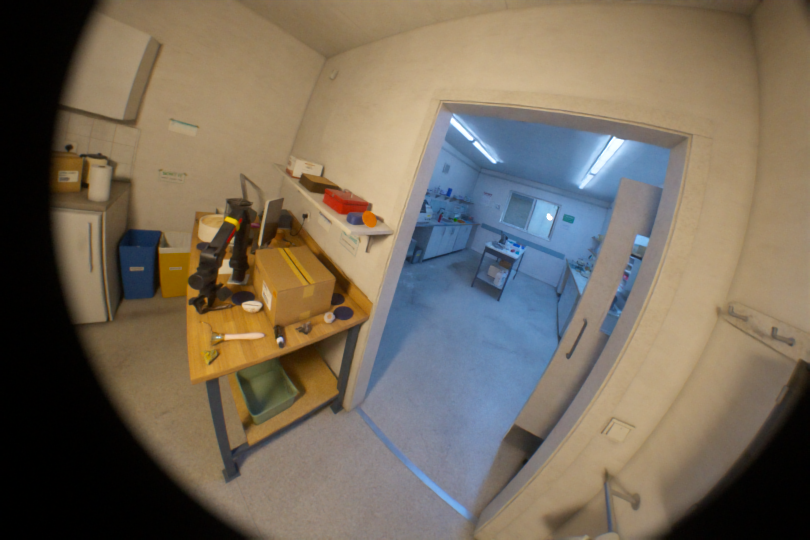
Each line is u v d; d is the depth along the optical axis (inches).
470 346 77.94
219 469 14.55
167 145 39.29
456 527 18.93
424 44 43.23
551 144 96.81
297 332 25.99
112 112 22.03
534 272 203.24
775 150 11.11
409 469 28.54
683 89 18.42
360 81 54.77
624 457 13.92
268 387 29.39
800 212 7.91
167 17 29.03
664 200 20.81
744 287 11.71
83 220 16.52
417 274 131.54
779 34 9.60
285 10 46.61
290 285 26.55
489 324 98.59
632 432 14.40
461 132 123.49
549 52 28.17
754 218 12.69
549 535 13.38
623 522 8.13
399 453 31.43
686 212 16.92
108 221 22.19
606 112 22.78
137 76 25.12
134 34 21.13
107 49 17.46
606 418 16.24
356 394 38.25
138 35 21.92
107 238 21.89
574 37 26.41
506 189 233.96
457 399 50.90
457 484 27.28
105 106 20.43
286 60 62.79
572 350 36.96
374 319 37.65
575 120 26.48
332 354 42.86
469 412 47.16
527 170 177.73
